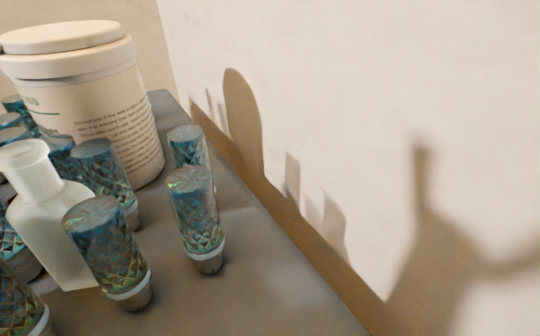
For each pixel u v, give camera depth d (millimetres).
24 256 231
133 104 303
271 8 264
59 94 257
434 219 182
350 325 209
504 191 141
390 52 171
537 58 115
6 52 249
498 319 165
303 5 225
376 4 169
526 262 142
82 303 228
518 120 127
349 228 268
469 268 171
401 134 183
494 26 123
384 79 181
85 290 237
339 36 202
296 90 271
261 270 247
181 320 215
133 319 217
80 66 252
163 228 291
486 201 150
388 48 171
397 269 228
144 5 643
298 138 296
